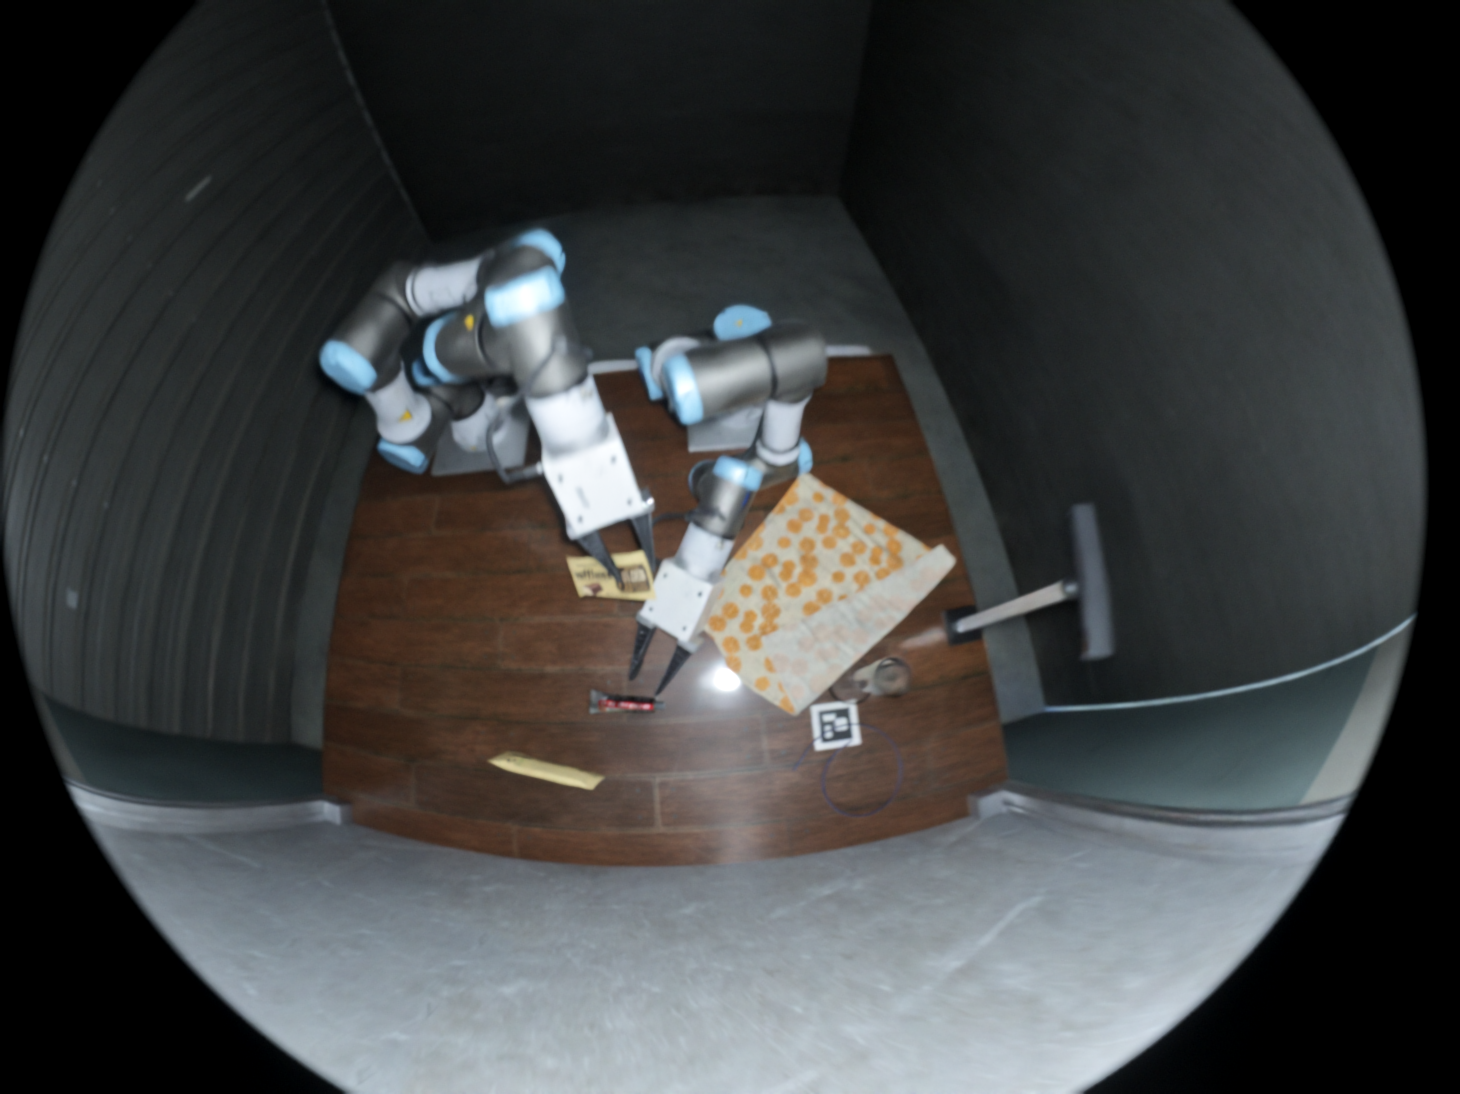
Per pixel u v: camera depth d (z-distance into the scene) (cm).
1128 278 76.3
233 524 108.9
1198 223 49.9
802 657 62.0
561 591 67.7
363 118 154.3
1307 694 24.0
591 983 21.2
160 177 47.1
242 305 107.5
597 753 56.2
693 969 24.1
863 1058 10.8
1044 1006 9.6
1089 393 99.1
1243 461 52.0
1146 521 82.1
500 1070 8.7
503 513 74.2
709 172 245.9
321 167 134.5
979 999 13.3
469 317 32.9
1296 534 37.9
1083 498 105.8
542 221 258.9
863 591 66.3
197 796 33.5
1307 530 35.0
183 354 82.6
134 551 61.4
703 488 55.9
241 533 111.4
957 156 132.3
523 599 67.0
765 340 43.2
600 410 37.9
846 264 225.1
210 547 96.5
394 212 205.8
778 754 55.9
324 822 43.5
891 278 214.9
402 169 202.0
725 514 52.6
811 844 49.4
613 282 220.6
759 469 61.5
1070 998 9.0
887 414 82.1
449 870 39.9
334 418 170.8
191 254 76.4
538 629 64.8
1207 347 57.7
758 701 59.5
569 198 251.0
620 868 47.7
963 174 132.7
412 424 56.4
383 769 52.9
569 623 65.3
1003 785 50.4
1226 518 57.2
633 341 198.4
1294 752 16.5
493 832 49.8
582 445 36.9
